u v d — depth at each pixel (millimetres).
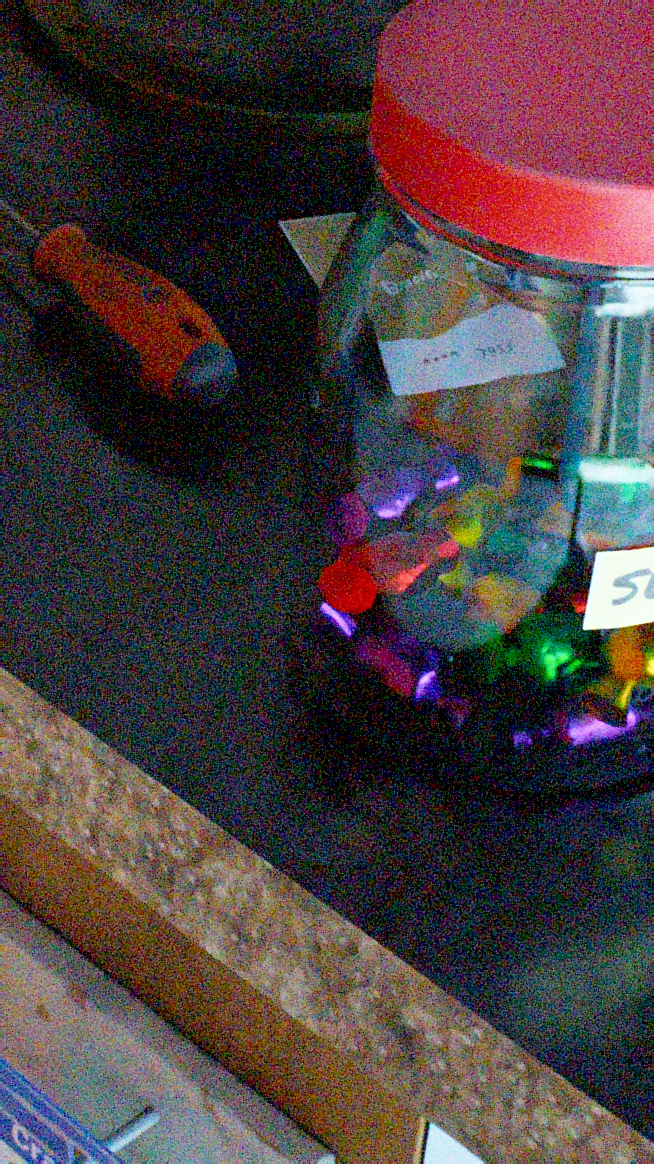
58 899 644
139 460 634
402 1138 580
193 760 552
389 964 515
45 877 643
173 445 640
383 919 519
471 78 485
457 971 510
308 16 827
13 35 803
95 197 730
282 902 532
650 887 532
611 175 460
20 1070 674
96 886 627
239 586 599
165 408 652
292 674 576
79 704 563
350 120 763
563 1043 497
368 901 523
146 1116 629
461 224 474
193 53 802
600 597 509
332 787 548
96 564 601
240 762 552
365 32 821
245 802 543
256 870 534
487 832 541
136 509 619
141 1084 630
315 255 713
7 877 657
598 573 505
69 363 665
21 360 664
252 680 573
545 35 501
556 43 498
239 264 708
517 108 477
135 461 634
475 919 521
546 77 487
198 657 578
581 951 516
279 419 652
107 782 560
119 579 598
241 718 563
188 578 600
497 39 498
